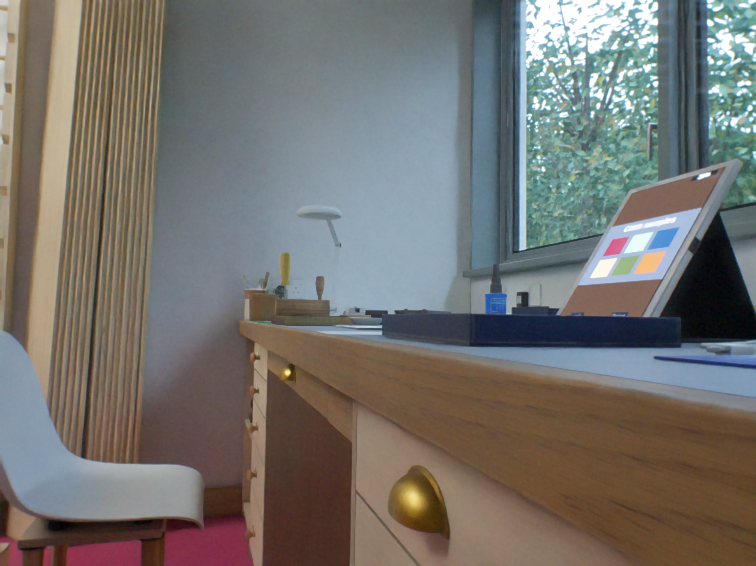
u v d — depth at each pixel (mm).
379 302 2948
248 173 2805
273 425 1771
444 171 3074
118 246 2425
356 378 582
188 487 1513
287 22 2888
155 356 2657
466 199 3100
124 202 2443
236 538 2415
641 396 202
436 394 380
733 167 708
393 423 576
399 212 2997
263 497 1765
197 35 2771
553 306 2337
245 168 2802
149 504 1372
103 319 2393
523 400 276
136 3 2507
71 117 2399
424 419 399
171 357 2675
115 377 2390
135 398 2410
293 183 2860
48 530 1285
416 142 3039
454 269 3063
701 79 1851
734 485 165
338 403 816
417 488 469
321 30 2932
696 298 795
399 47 3038
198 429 2692
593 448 225
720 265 738
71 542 1256
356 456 716
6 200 2420
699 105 1854
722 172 717
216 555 2241
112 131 2443
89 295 2374
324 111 2917
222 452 2715
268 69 2853
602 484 220
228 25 2811
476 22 3062
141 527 1313
